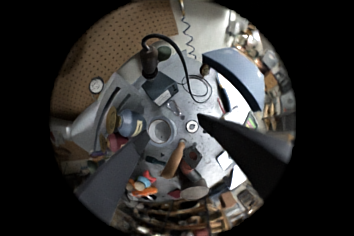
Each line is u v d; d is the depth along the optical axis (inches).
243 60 6.78
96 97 6.19
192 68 11.48
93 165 6.98
